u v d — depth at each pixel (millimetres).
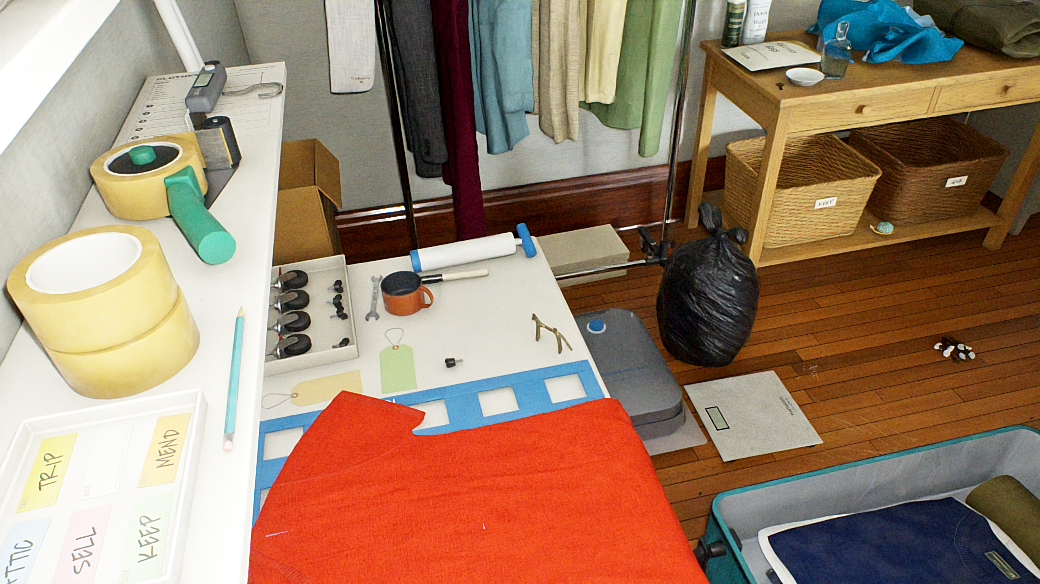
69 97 831
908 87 2115
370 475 1040
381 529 968
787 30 2514
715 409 2080
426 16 1655
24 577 434
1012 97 2274
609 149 2687
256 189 821
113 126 955
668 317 2191
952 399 2116
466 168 1944
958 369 2213
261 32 2153
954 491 1299
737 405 2090
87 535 456
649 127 1899
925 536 1124
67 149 802
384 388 1200
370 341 1297
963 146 2697
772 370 2200
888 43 2162
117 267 594
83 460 505
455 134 1904
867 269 2640
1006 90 2223
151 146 805
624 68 2006
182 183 751
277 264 1491
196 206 707
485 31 1859
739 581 1054
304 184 1636
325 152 1572
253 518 994
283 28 2160
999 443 1234
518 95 1796
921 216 2603
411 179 2572
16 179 680
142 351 546
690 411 2116
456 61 1782
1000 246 2703
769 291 2557
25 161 703
